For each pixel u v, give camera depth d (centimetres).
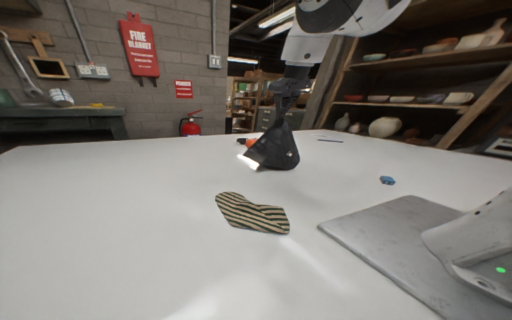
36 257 25.1
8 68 86.2
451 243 24.7
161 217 34.1
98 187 44.5
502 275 20.7
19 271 23.1
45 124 87.3
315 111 183.0
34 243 27.4
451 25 131.5
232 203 38.9
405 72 159.2
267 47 592.9
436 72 143.5
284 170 58.4
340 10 22.2
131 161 62.7
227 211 36.1
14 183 45.4
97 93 105.3
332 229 30.7
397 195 44.6
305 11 23.9
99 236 29.1
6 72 86.7
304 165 63.3
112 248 26.9
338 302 20.5
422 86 152.3
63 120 89.1
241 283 22.3
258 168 59.5
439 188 48.8
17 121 82.7
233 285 22.1
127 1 87.9
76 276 22.6
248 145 79.7
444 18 124.8
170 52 106.9
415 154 80.7
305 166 62.4
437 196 44.6
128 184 46.4
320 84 167.1
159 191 43.4
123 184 46.4
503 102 121.2
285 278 23.1
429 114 152.9
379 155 77.7
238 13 369.2
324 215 36.0
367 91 184.2
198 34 106.8
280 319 18.8
